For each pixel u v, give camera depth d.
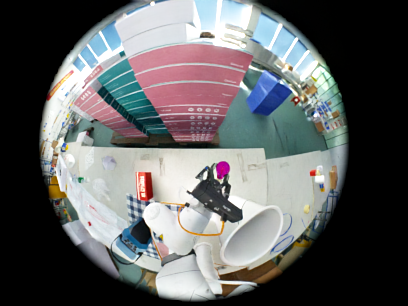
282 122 1.424
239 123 1.355
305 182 0.327
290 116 1.544
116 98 0.420
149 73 0.238
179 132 0.842
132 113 0.644
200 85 0.319
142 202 0.364
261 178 0.402
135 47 0.129
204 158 0.452
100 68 0.258
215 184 0.231
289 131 1.342
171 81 0.297
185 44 0.144
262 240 0.120
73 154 0.435
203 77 0.279
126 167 0.430
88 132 1.216
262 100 1.046
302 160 0.411
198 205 0.148
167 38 0.127
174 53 0.174
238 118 1.391
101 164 0.425
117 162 0.438
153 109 0.640
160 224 0.112
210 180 0.232
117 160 0.443
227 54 0.167
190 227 0.109
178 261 0.055
